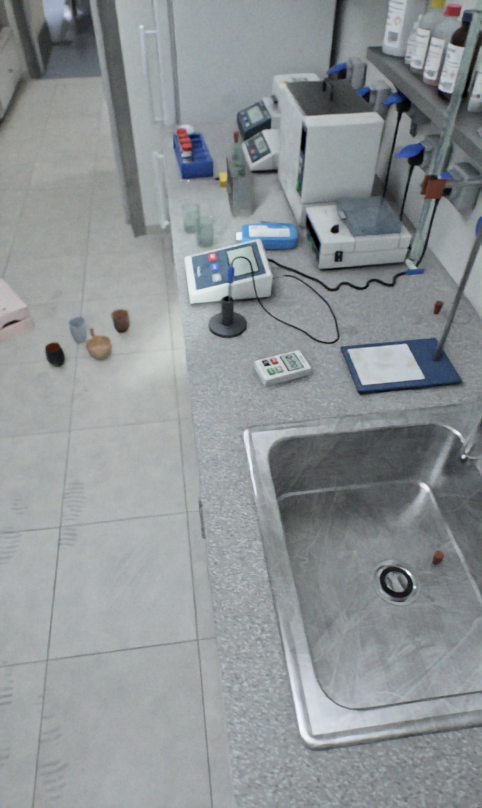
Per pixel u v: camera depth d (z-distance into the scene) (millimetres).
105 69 2749
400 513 1100
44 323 2709
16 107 4854
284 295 1335
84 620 1684
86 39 6423
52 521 1928
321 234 1370
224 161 1881
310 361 1168
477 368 1146
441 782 650
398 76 1256
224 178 1741
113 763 1424
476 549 985
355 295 1332
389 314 1278
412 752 672
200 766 1417
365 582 1000
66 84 5281
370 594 984
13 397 2356
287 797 642
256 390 1110
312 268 1416
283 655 753
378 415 1053
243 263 1324
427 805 635
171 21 1912
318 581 1003
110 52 2560
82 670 1583
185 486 2023
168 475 2059
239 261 1333
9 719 1499
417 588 989
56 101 4950
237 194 1563
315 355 1182
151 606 1711
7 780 1402
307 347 1200
